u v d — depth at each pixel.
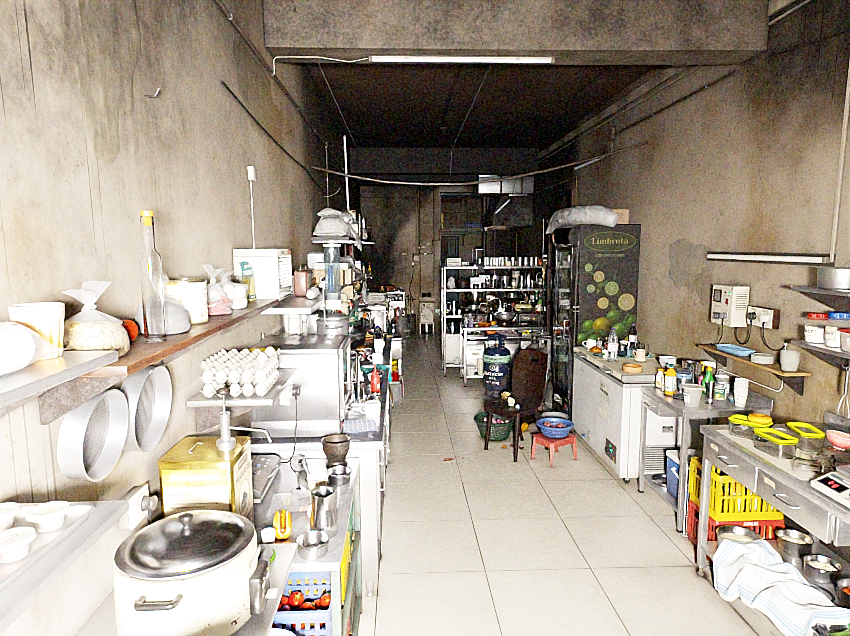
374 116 7.032
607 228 5.258
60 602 1.355
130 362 1.218
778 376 3.505
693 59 3.757
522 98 6.207
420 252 11.746
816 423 3.111
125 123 1.693
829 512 2.189
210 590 1.306
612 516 3.847
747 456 2.675
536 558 3.337
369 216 11.719
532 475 4.527
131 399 1.574
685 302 4.625
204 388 2.151
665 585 3.076
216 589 1.315
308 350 2.796
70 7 1.424
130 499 1.617
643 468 4.189
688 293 4.576
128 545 1.381
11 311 0.971
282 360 2.798
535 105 6.524
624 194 5.852
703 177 4.338
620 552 3.401
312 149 5.310
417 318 12.048
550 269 7.351
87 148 1.487
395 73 5.279
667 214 4.920
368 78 5.433
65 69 1.397
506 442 5.281
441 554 3.383
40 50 1.302
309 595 2.188
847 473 2.216
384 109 6.672
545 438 4.766
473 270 15.697
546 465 4.730
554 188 8.484
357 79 5.465
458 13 3.484
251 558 1.413
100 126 1.547
